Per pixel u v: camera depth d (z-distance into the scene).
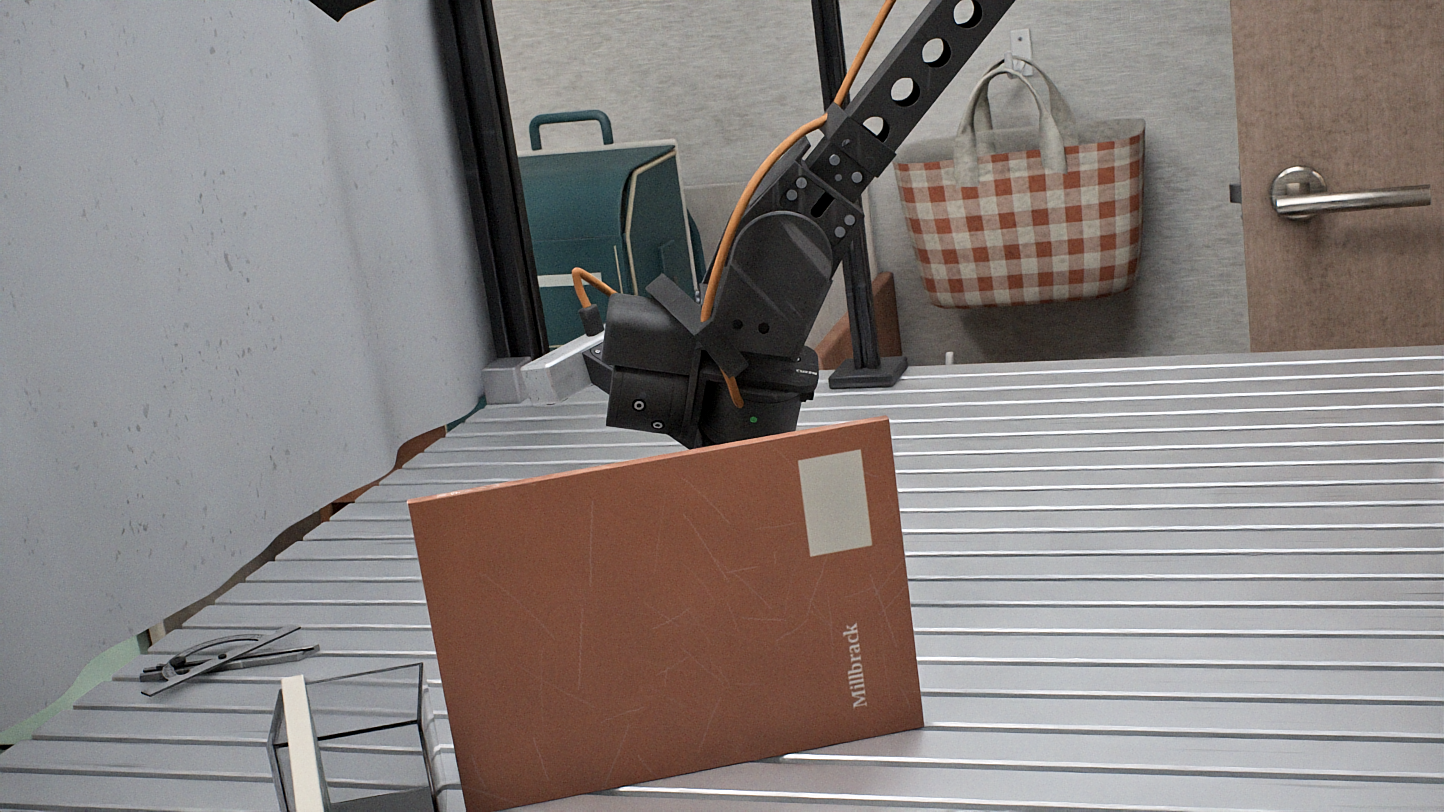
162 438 1.410
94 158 1.349
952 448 1.551
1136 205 2.059
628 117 2.317
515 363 1.861
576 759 1.055
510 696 1.039
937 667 1.158
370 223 1.730
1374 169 1.795
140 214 1.397
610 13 2.283
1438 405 1.498
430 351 1.799
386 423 1.704
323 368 1.621
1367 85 1.774
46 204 1.307
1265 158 1.817
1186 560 1.265
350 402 1.648
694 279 2.200
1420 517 1.282
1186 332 2.208
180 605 1.431
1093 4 2.125
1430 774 0.962
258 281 1.551
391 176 1.745
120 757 1.191
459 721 1.039
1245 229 1.841
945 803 1.003
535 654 1.036
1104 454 1.488
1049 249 2.074
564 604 1.031
